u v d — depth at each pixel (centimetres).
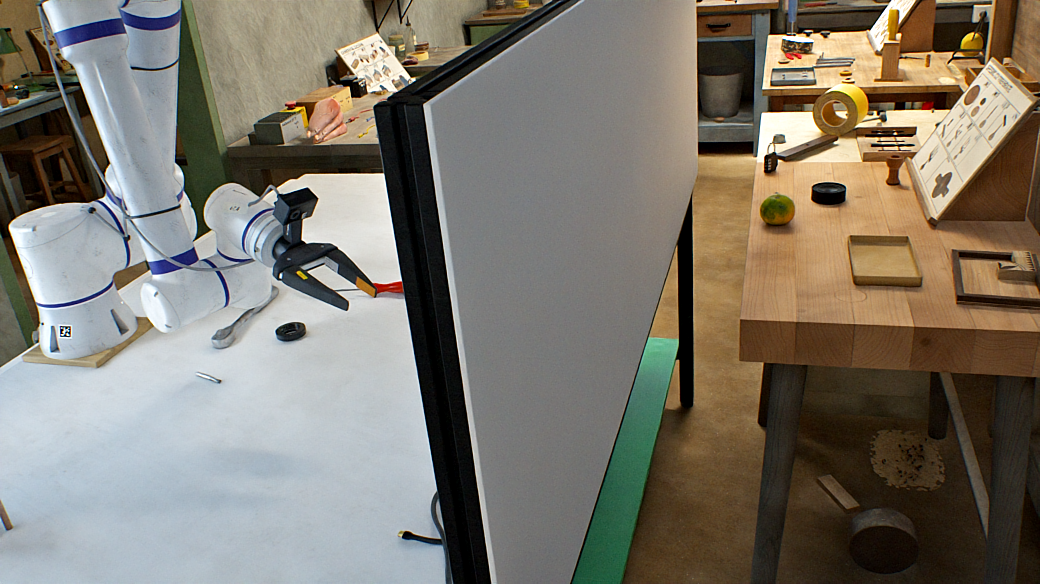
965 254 171.1
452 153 65.3
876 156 234.7
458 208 66.9
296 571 116.3
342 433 145.9
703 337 323.6
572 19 99.8
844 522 226.7
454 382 71.1
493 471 77.8
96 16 138.8
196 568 118.6
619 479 215.4
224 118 308.1
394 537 120.8
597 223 117.5
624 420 238.6
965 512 225.3
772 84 292.9
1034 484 211.3
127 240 179.2
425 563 115.5
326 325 184.0
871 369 261.4
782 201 194.1
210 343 181.4
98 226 176.6
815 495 237.5
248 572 117.0
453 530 78.6
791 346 157.9
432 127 61.6
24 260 171.5
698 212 441.0
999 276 161.2
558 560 103.2
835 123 263.7
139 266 446.7
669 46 182.3
